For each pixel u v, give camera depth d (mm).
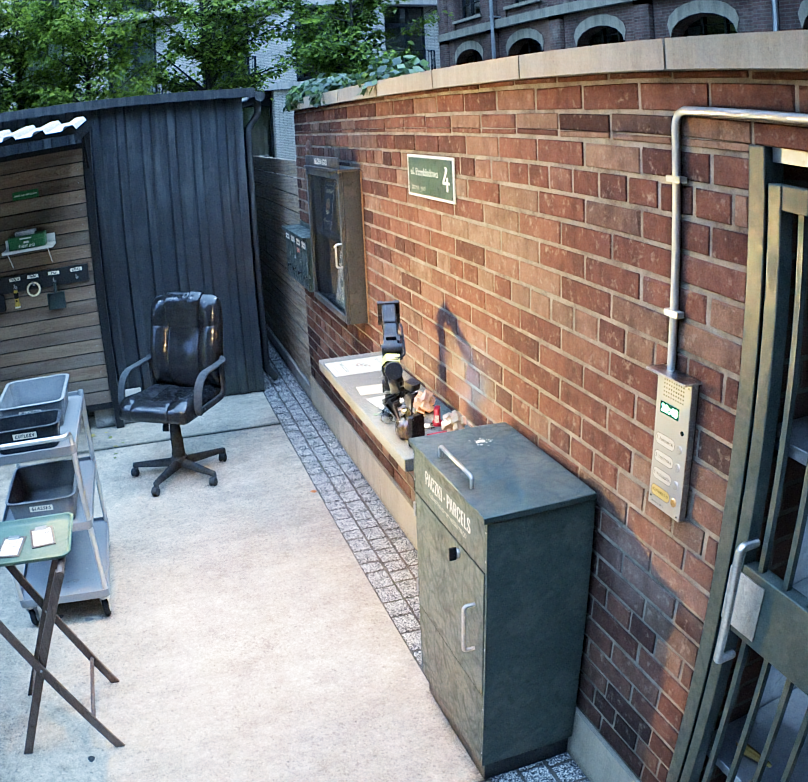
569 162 2048
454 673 2520
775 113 1257
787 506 1720
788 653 1440
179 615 3437
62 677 2960
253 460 5063
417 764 2534
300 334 6188
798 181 1442
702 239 1582
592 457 2194
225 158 5664
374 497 4504
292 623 3379
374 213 3823
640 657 2045
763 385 1463
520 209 2380
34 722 2462
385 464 4302
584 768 2409
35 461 5142
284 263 6449
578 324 2157
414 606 3470
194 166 5612
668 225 1689
